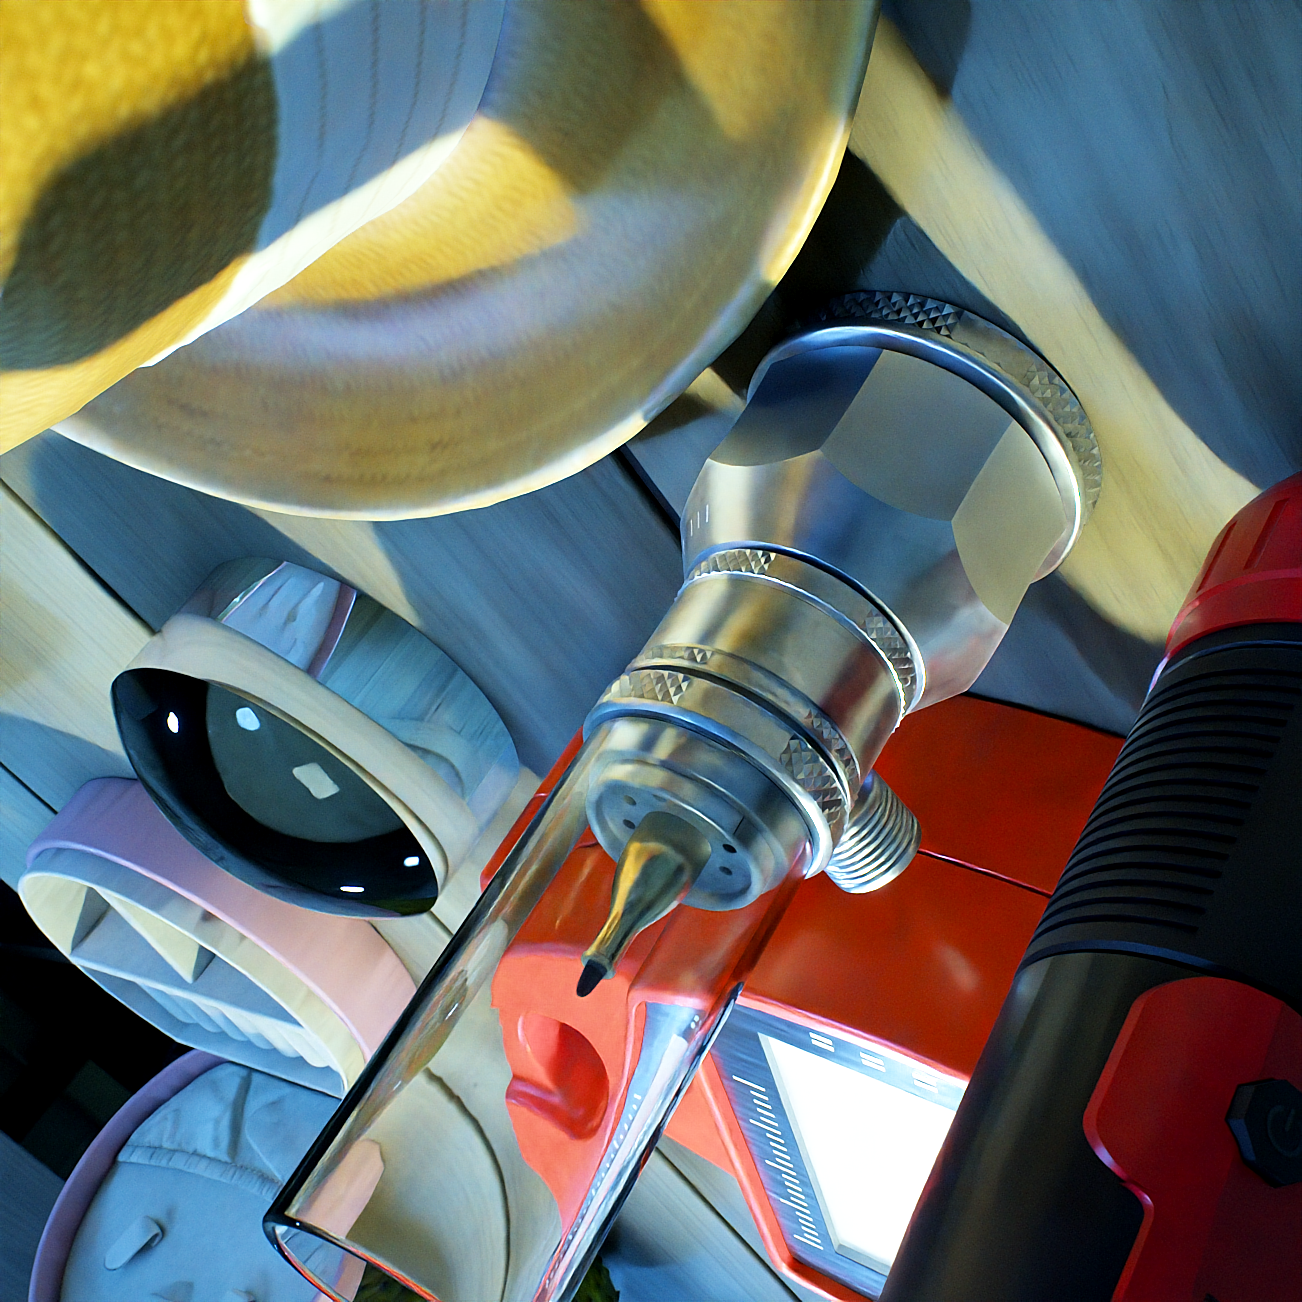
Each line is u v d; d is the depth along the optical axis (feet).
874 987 0.829
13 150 0.545
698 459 0.899
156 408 1.029
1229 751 0.572
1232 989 0.512
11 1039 12.564
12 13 0.524
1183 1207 0.479
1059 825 0.867
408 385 0.936
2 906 12.629
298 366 0.983
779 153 0.671
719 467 0.729
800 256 0.760
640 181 0.755
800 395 0.738
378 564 1.145
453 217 0.844
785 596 0.687
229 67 0.598
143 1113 1.952
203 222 0.639
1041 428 0.731
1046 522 0.742
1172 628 0.660
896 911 0.853
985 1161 0.512
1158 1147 0.488
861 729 0.685
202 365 1.017
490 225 0.837
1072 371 0.734
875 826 0.745
